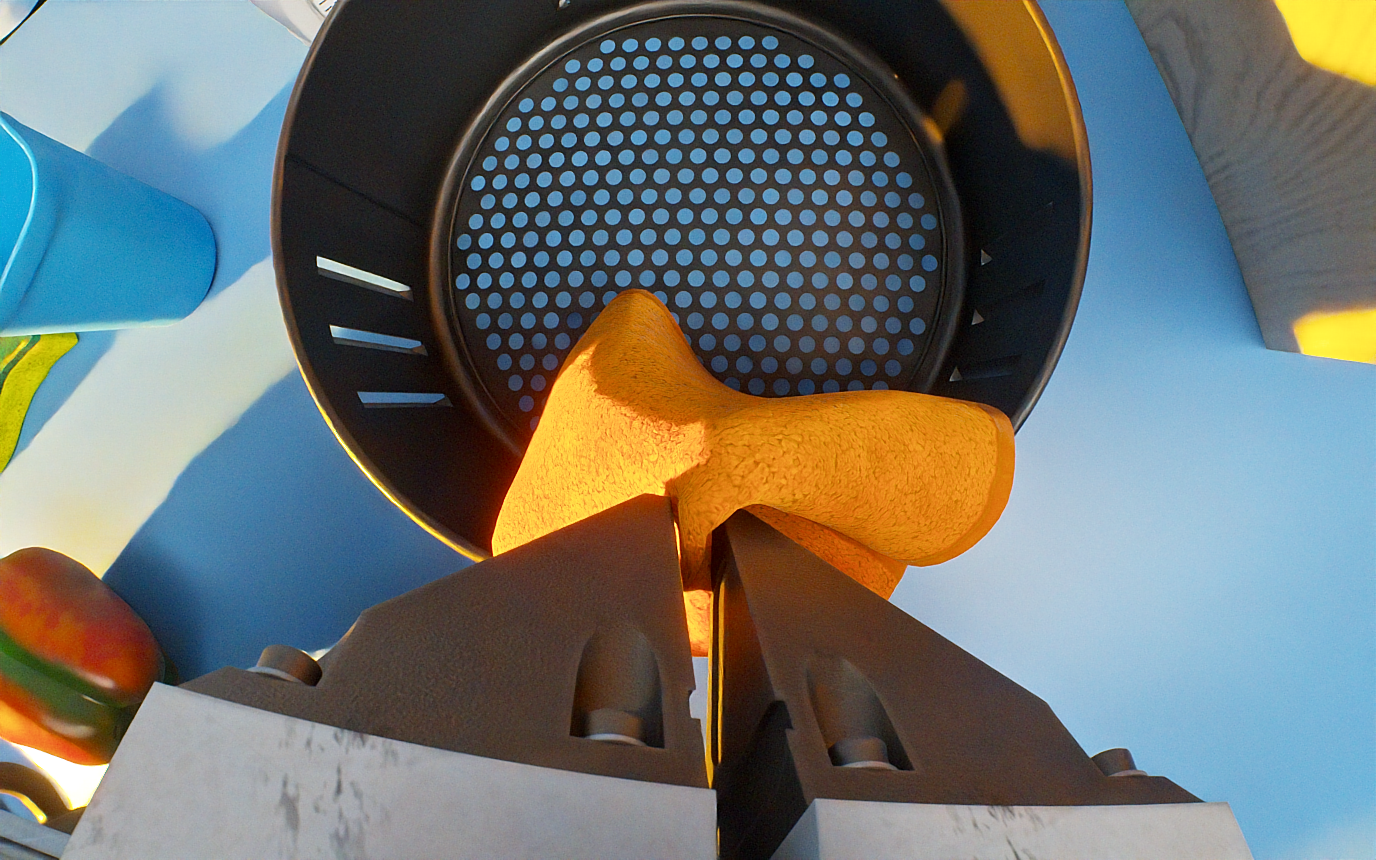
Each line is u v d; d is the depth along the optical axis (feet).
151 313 0.773
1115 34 0.734
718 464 0.345
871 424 0.395
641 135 0.797
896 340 0.776
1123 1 0.730
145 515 0.887
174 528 0.882
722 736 0.288
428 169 0.779
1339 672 0.733
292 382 0.853
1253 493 0.740
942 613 0.785
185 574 0.883
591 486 0.438
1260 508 0.739
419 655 0.202
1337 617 0.731
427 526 0.530
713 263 0.795
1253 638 0.745
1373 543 0.722
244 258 0.854
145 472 0.884
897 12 0.648
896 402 0.430
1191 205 0.734
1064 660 0.772
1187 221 0.736
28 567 0.738
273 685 0.173
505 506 0.515
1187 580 0.753
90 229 0.611
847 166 0.772
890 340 0.776
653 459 0.389
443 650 0.207
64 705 0.693
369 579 0.853
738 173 0.788
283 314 0.536
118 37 0.867
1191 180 0.733
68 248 0.593
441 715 0.179
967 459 0.424
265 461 0.861
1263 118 0.574
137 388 0.880
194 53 0.853
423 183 0.779
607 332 0.563
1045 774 0.197
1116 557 0.762
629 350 0.514
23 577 0.721
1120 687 0.766
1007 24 0.509
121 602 0.789
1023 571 0.774
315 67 0.533
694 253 0.794
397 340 0.836
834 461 0.365
